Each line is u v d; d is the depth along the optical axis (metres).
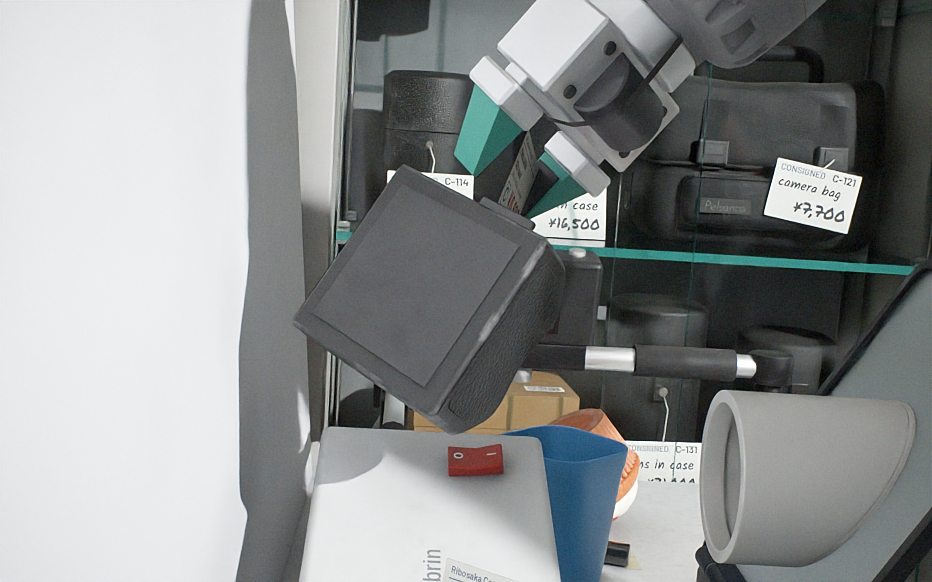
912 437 0.448
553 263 0.465
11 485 0.221
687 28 0.467
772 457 0.440
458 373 0.447
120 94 0.312
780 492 0.438
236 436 0.497
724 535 0.487
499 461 0.510
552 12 0.471
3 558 0.216
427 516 0.486
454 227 0.474
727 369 0.850
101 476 0.284
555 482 0.579
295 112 0.786
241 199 0.528
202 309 0.425
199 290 0.420
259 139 0.596
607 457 0.589
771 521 0.440
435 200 0.485
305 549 0.464
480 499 0.499
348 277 0.486
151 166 0.347
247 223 0.545
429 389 0.448
